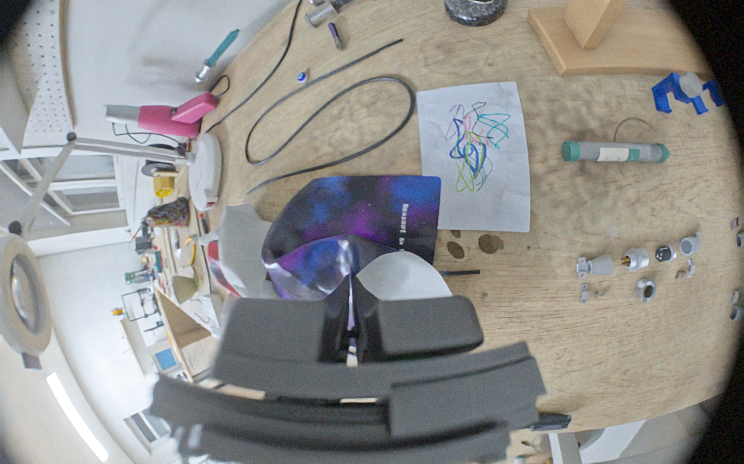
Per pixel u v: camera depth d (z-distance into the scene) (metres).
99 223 1.036
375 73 0.161
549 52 0.073
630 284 0.070
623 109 0.052
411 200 0.165
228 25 0.212
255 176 0.280
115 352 1.523
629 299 0.071
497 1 0.072
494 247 0.137
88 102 0.180
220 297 0.427
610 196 0.077
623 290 0.075
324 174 0.212
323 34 0.180
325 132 0.203
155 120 0.293
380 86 0.161
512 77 0.101
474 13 0.088
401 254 0.136
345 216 0.189
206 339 2.314
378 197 0.178
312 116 0.204
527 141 0.109
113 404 1.228
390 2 0.129
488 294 0.144
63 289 1.057
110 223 1.130
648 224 0.057
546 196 0.109
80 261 1.312
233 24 0.214
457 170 0.142
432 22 0.118
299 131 0.220
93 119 0.231
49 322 0.088
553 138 0.096
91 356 1.205
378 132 0.172
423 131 0.150
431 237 0.161
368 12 0.145
